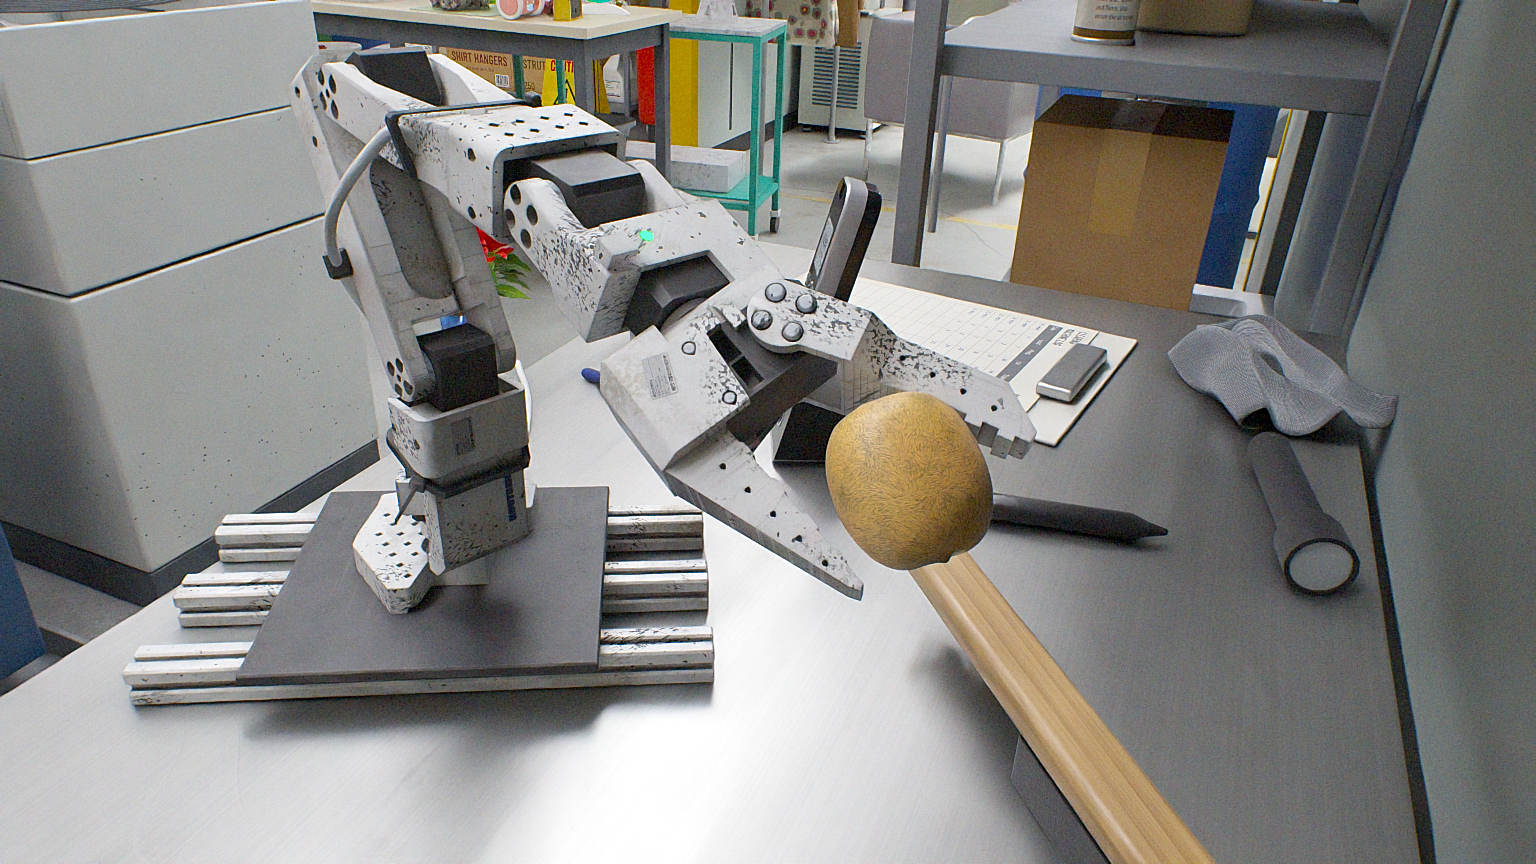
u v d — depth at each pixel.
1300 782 0.464
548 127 0.357
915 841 0.428
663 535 0.604
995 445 0.310
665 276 0.324
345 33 3.326
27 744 0.460
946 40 1.111
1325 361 0.824
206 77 1.798
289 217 2.024
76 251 1.656
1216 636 0.553
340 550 0.551
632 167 0.357
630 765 0.460
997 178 4.573
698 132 4.900
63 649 1.820
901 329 0.903
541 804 0.439
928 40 1.068
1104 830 0.385
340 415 2.265
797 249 1.110
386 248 0.436
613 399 0.310
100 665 0.506
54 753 0.456
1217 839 0.434
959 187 4.907
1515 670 0.435
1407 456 0.697
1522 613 0.441
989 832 0.434
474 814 0.433
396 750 0.463
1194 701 0.508
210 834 0.421
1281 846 0.432
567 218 0.326
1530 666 0.421
